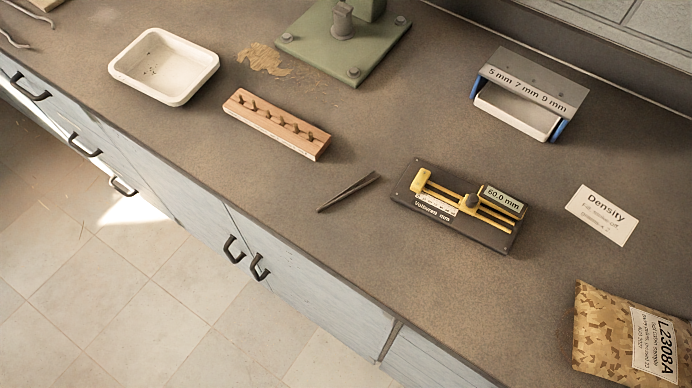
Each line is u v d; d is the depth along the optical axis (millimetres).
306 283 969
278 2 932
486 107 785
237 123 779
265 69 840
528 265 657
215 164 737
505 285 642
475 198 652
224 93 811
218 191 713
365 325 937
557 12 807
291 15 913
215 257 1601
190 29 891
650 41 751
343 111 793
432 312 622
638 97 815
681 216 698
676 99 781
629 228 686
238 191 713
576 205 705
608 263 659
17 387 1389
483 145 760
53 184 1741
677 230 686
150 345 1453
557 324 616
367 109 796
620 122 787
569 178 730
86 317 1494
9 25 892
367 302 770
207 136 765
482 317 620
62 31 885
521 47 874
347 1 861
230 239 1050
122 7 920
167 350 1446
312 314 1275
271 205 701
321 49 842
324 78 831
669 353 556
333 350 1450
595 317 581
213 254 1606
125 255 1602
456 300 631
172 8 920
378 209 699
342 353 1446
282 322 1492
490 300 631
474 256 663
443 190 695
